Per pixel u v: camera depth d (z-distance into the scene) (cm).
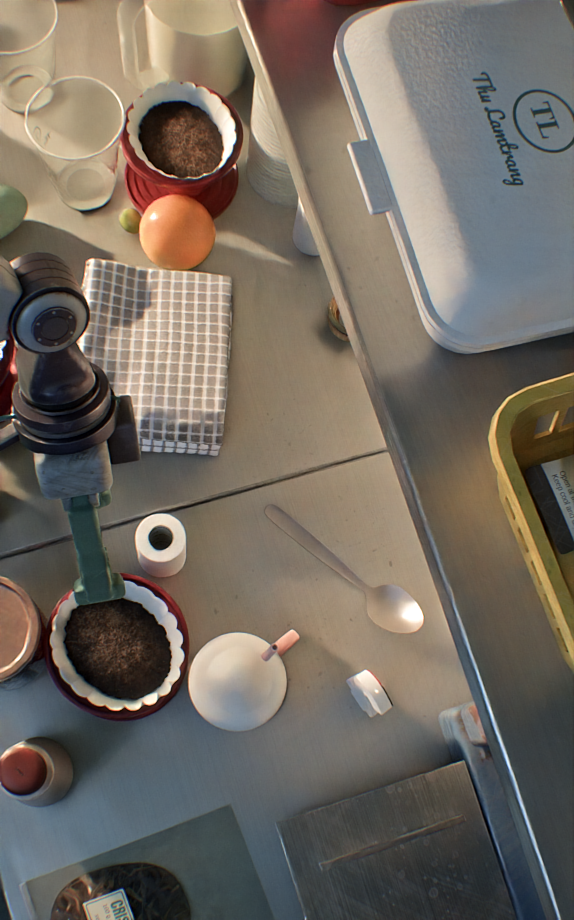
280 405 104.5
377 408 52.8
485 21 50.8
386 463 103.9
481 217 47.5
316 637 98.4
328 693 97.1
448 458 51.4
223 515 100.8
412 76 49.4
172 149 102.6
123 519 99.8
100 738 93.9
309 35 57.7
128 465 101.3
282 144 57.0
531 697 48.5
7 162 109.3
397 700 97.5
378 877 87.1
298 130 55.8
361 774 95.3
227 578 99.2
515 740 47.8
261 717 85.1
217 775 94.0
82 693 86.3
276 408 104.4
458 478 51.1
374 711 94.0
